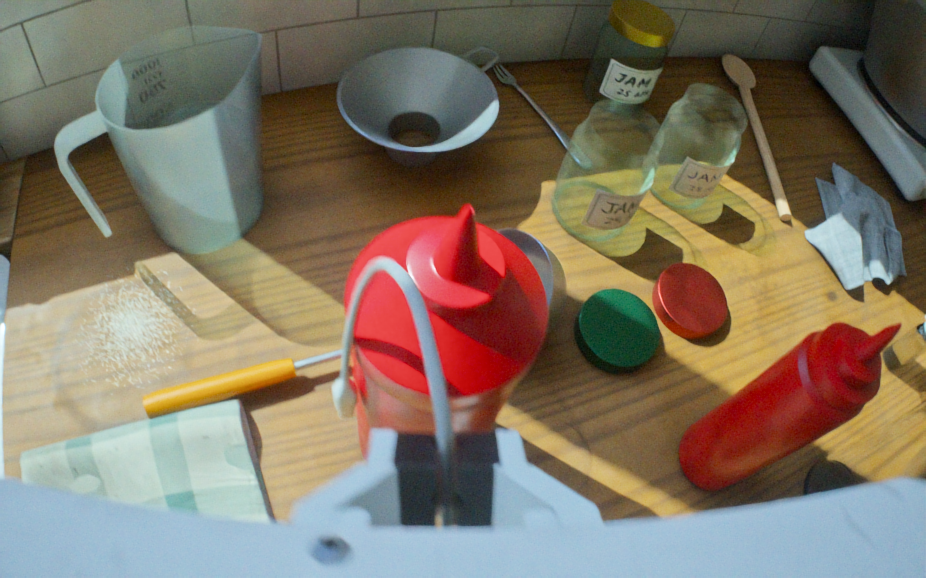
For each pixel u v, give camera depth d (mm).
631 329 438
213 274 427
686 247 506
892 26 535
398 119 513
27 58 377
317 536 82
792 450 306
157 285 415
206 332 403
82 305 395
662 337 455
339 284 439
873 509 80
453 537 84
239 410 365
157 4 400
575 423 409
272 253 444
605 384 427
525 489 109
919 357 488
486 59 588
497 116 555
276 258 442
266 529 82
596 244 492
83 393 362
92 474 321
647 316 446
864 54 636
